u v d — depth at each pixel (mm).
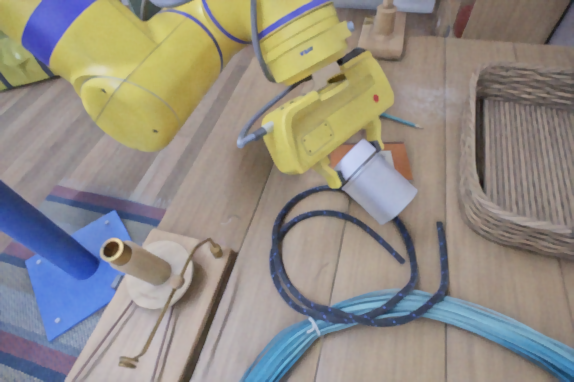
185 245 502
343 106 405
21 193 1623
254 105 719
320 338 431
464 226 511
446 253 479
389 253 494
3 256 1415
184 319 437
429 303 403
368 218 532
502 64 612
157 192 1563
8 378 1126
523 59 743
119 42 313
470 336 419
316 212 535
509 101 658
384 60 780
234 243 523
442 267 464
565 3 1074
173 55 345
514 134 604
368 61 429
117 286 482
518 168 558
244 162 623
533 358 392
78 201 1562
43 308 1250
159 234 517
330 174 404
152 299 425
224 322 452
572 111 627
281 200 565
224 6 368
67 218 1506
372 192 412
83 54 307
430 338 422
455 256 483
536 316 428
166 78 333
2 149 1824
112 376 403
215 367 420
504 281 457
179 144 1743
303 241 516
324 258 497
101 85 309
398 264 483
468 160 485
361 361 412
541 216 502
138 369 405
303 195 559
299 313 452
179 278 378
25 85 2181
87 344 427
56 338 1193
